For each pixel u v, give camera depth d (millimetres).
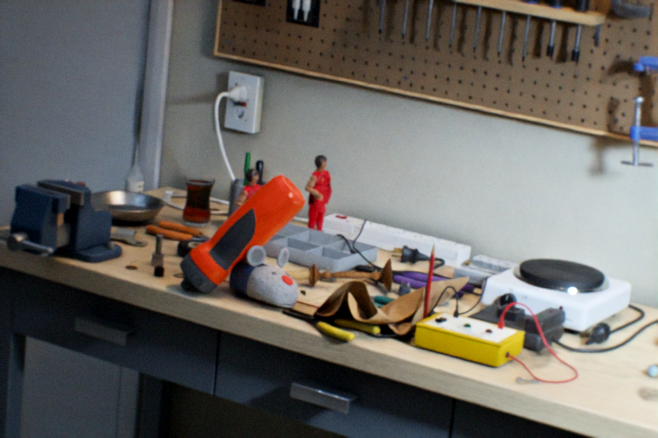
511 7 3348
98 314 3311
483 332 2976
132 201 3650
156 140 3891
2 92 4109
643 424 2753
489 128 3505
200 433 3967
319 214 3590
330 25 3618
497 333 2978
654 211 3358
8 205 4150
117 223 3555
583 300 3143
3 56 4092
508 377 2903
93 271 3244
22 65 4068
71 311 3342
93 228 3312
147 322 3257
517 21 3412
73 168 4037
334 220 3618
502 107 3455
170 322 3231
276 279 3121
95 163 4004
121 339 3249
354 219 3636
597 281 3212
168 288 3181
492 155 3510
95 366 4091
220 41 3755
